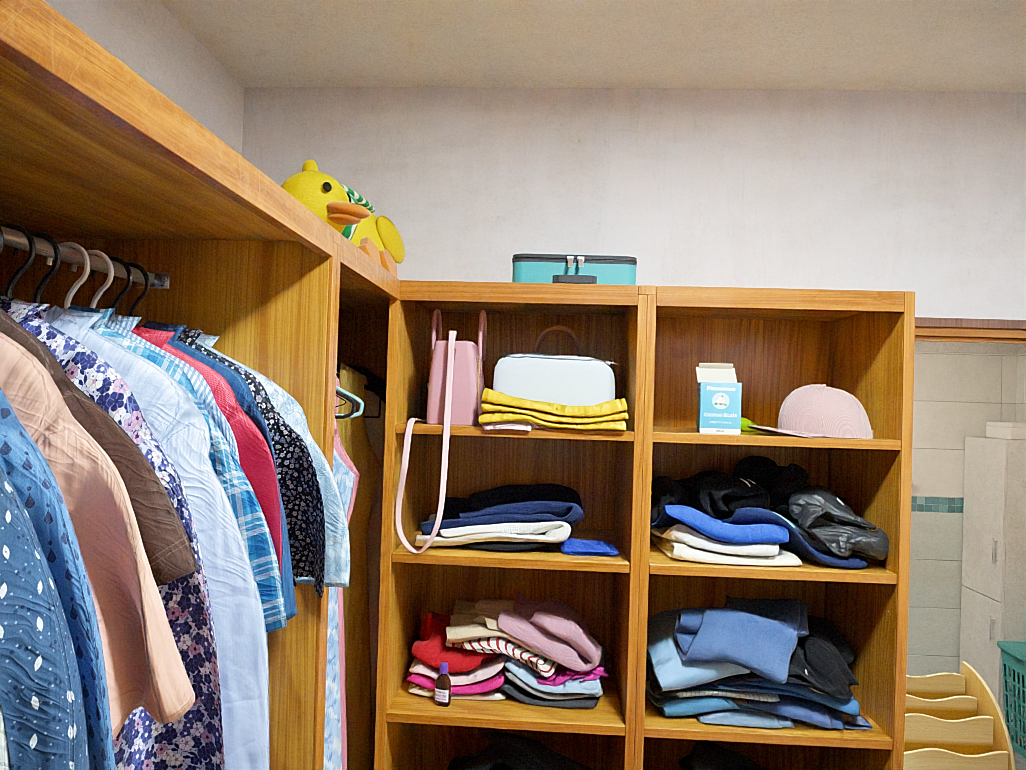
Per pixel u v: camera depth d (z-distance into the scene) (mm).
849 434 1472
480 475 1897
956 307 1839
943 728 2497
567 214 1908
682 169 1891
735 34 1607
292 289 1065
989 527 4159
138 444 649
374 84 1931
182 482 713
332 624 1479
